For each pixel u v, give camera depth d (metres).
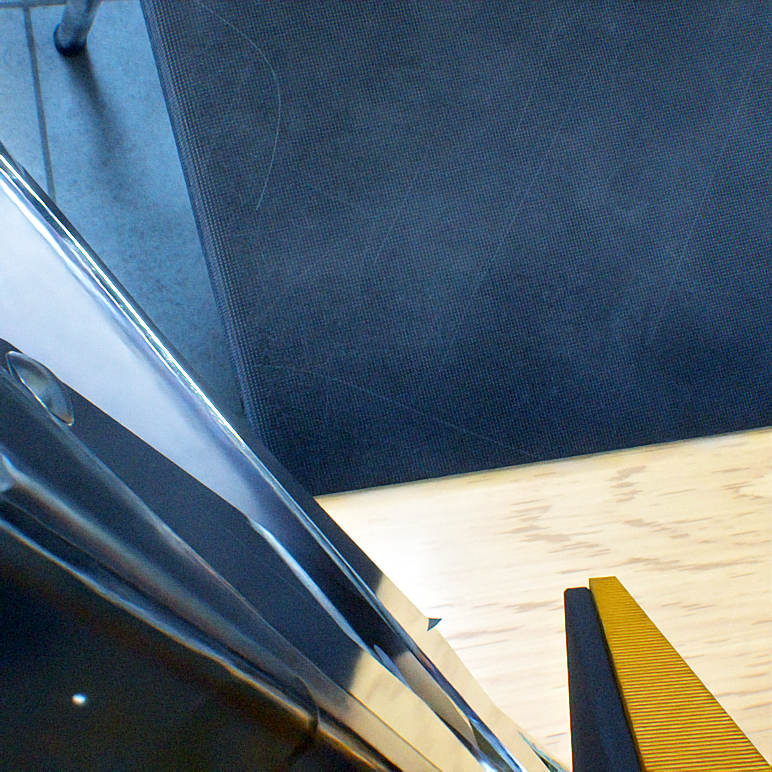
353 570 0.117
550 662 0.308
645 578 0.314
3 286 0.118
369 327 0.593
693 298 0.628
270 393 0.584
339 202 0.595
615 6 0.631
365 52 0.603
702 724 0.085
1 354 0.073
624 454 0.317
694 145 0.634
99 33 1.039
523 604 0.307
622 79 0.629
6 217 0.117
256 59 0.592
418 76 0.608
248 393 0.590
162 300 1.033
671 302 0.625
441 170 0.606
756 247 0.637
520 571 0.308
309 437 0.584
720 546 0.319
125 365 0.122
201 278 1.040
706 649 0.316
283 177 0.591
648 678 0.090
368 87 0.602
